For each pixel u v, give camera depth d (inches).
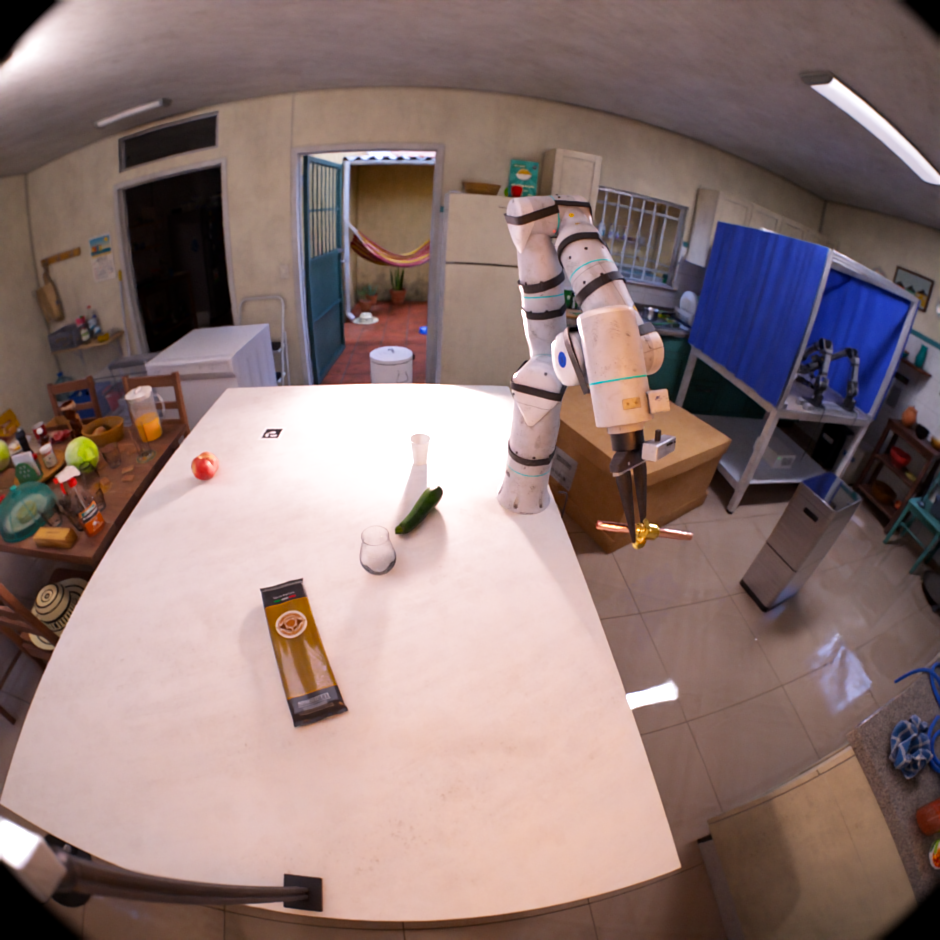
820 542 62.61
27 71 18.56
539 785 22.18
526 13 42.66
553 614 34.47
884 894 10.15
